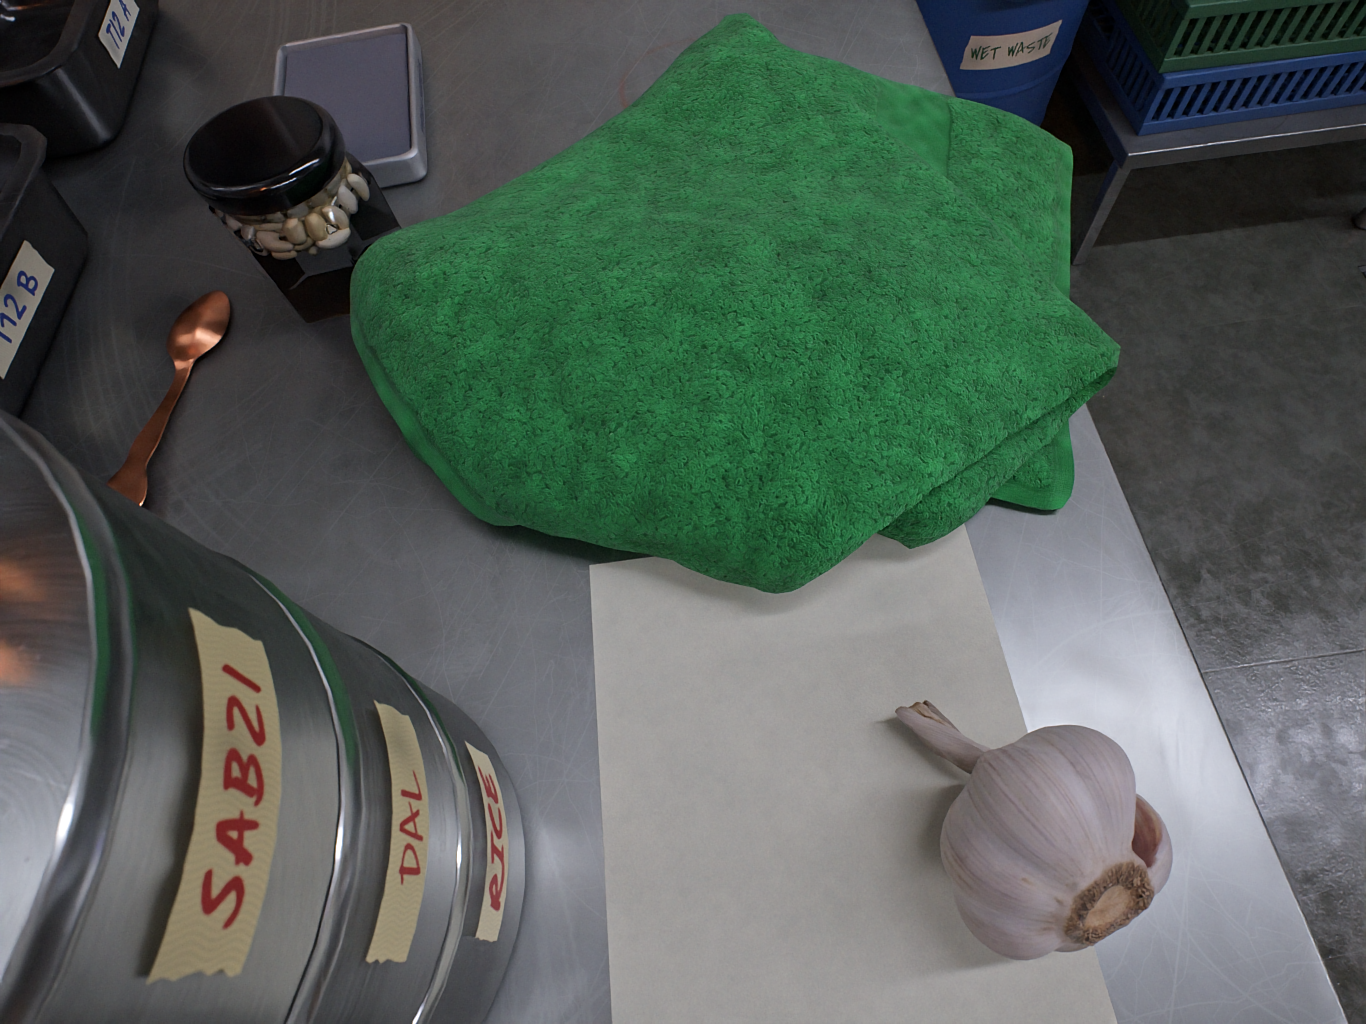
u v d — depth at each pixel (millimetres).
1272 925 197
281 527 265
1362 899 939
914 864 207
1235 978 192
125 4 379
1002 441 244
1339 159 1524
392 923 130
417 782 147
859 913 202
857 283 238
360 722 134
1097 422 1271
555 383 237
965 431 230
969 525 253
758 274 239
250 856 95
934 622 238
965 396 235
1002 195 300
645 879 208
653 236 252
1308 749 1021
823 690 230
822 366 229
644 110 297
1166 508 1193
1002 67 1162
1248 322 1350
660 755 223
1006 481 252
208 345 300
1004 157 308
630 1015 194
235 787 94
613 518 232
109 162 361
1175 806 211
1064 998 191
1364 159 1520
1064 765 171
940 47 1147
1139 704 224
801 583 225
